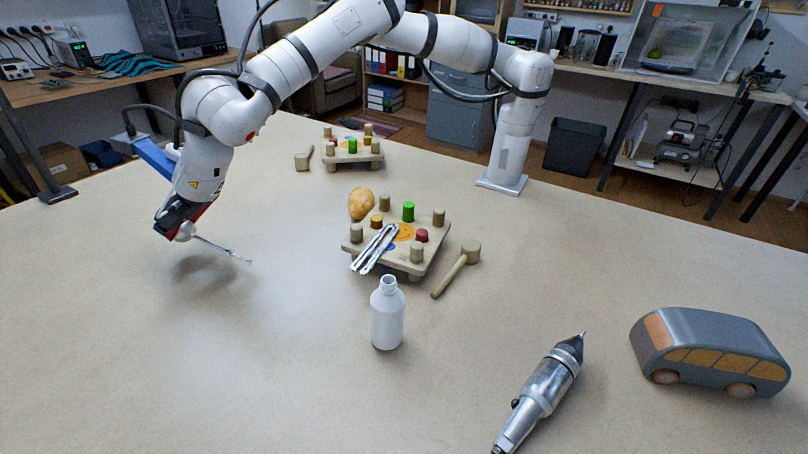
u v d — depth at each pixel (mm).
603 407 515
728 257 802
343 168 1061
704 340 500
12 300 622
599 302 677
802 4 2276
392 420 487
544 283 711
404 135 3594
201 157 542
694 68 2567
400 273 716
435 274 718
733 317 535
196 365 539
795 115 2408
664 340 522
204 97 487
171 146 614
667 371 532
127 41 2652
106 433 459
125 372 526
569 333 616
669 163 2719
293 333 592
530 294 686
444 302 660
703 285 726
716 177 2564
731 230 2495
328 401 504
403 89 3932
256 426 474
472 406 508
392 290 517
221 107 488
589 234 849
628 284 719
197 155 540
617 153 2649
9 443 445
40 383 507
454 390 525
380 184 995
